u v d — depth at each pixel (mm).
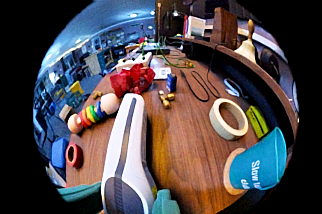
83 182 63
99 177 84
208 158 116
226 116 171
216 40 222
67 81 1705
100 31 2273
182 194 81
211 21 296
